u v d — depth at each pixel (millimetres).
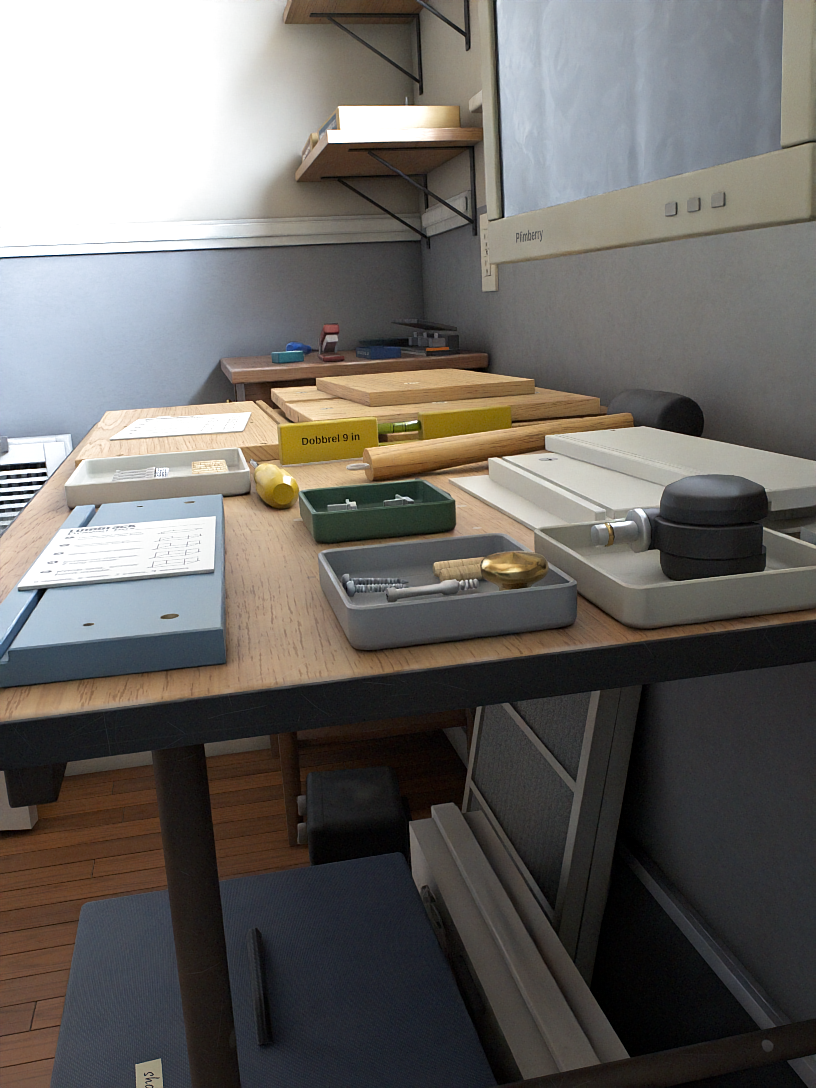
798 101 417
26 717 372
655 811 1142
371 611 413
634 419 898
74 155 1809
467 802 1541
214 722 385
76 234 1824
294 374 1525
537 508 674
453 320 1789
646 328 1043
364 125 1488
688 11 483
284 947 950
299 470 911
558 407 1046
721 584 428
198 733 385
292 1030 840
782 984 906
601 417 894
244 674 401
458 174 1668
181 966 492
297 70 1857
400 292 1983
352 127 1484
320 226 1910
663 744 1103
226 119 1850
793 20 413
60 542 575
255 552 606
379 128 1494
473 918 1020
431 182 1846
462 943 985
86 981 917
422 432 972
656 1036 1072
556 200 634
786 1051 583
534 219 659
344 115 1478
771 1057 581
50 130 1792
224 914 1008
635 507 583
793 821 862
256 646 434
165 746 383
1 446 1832
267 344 1950
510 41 666
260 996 841
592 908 1173
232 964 929
